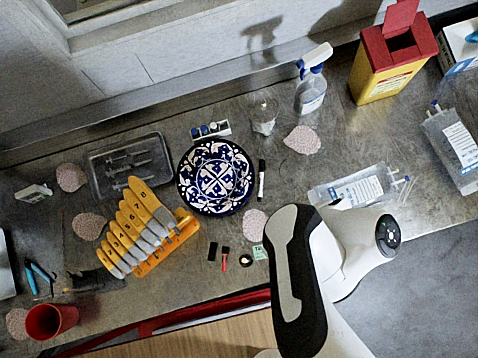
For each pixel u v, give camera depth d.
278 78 0.874
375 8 0.797
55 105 0.796
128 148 0.893
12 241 0.883
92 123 0.823
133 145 0.893
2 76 0.663
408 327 1.674
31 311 0.766
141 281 0.853
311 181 0.857
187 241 0.858
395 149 0.855
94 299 0.855
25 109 0.778
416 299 1.687
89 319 0.850
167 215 0.590
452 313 1.670
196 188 0.855
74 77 0.724
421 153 0.850
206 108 0.895
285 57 0.813
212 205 0.834
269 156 0.871
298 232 0.358
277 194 0.859
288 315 0.280
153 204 0.587
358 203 0.799
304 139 0.865
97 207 0.881
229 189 0.855
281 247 0.360
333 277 0.404
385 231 0.397
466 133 0.800
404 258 1.712
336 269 0.404
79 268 0.866
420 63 0.722
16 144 0.826
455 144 0.797
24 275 0.871
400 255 1.715
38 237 0.881
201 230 0.859
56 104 0.793
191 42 0.726
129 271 0.701
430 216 0.832
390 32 0.695
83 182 0.885
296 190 0.857
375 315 1.689
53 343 0.848
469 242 1.703
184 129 0.892
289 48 0.815
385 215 0.404
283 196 0.857
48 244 0.877
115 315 0.847
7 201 0.896
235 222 0.857
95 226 0.870
